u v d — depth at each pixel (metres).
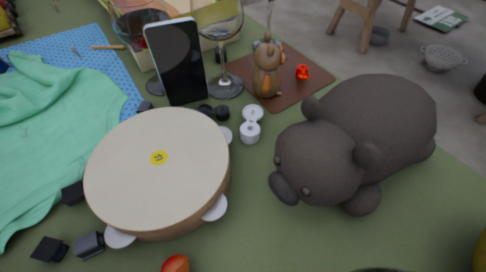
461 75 1.723
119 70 0.519
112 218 0.274
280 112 0.446
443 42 1.995
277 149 0.279
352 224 0.320
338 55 1.863
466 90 1.622
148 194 0.293
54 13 0.680
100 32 0.616
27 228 0.313
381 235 0.311
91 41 0.590
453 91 1.615
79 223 0.317
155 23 0.328
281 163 0.270
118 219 0.274
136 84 0.492
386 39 1.921
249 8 2.346
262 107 0.454
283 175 0.273
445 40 2.015
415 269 0.287
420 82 1.670
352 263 0.290
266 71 0.413
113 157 0.326
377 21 2.209
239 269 0.286
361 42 1.836
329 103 0.302
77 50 0.565
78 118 0.429
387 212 0.330
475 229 0.316
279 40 0.600
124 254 0.294
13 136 0.402
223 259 0.292
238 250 0.299
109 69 0.521
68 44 0.581
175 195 0.293
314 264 0.289
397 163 0.274
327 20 2.210
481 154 1.297
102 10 0.694
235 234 0.311
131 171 0.313
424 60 1.834
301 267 0.287
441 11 2.284
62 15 0.673
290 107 0.454
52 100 0.443
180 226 0.283
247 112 0.422
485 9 2.384
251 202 0.338
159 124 0.363
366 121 0.269
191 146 0.338
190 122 0.366
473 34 2.079
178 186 0.300
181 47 0.364
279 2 2.435
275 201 0.339
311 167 0.243
